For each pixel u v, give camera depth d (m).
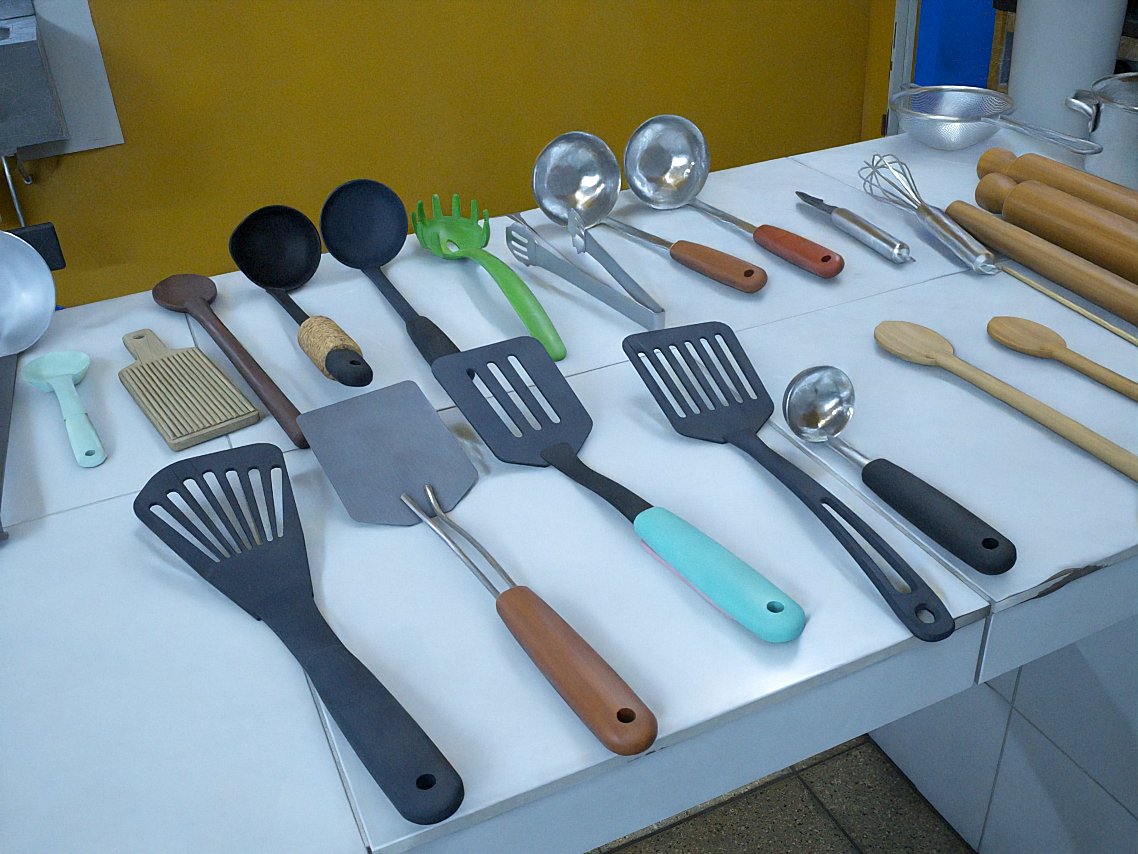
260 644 0.555
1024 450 0.667
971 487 0.637
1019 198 0.937
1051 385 0.733
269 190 2.624
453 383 0.711
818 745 0.543
